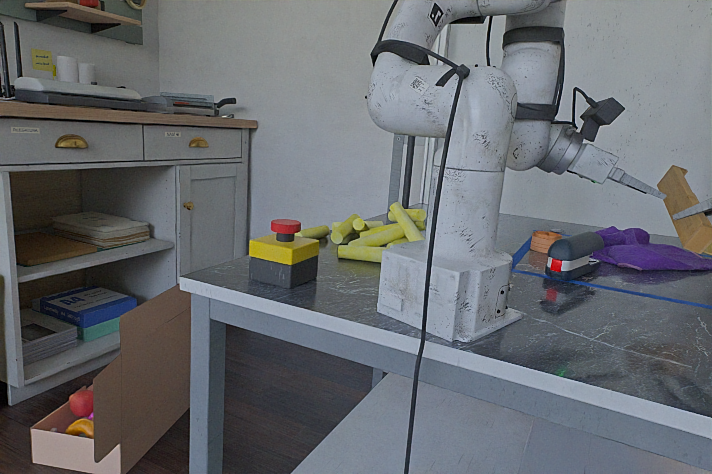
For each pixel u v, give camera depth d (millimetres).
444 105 538
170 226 1988
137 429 1339
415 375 490
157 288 2079
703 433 425
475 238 554
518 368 485
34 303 1928
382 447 1119
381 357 562
